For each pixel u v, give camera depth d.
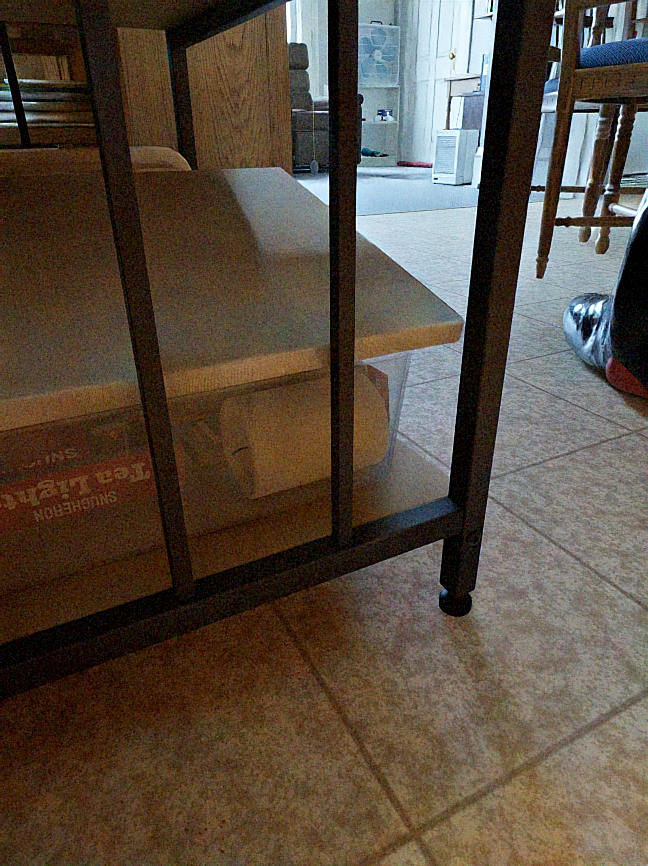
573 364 0.907
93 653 0.298
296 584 0.346
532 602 0.449
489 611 0.441
